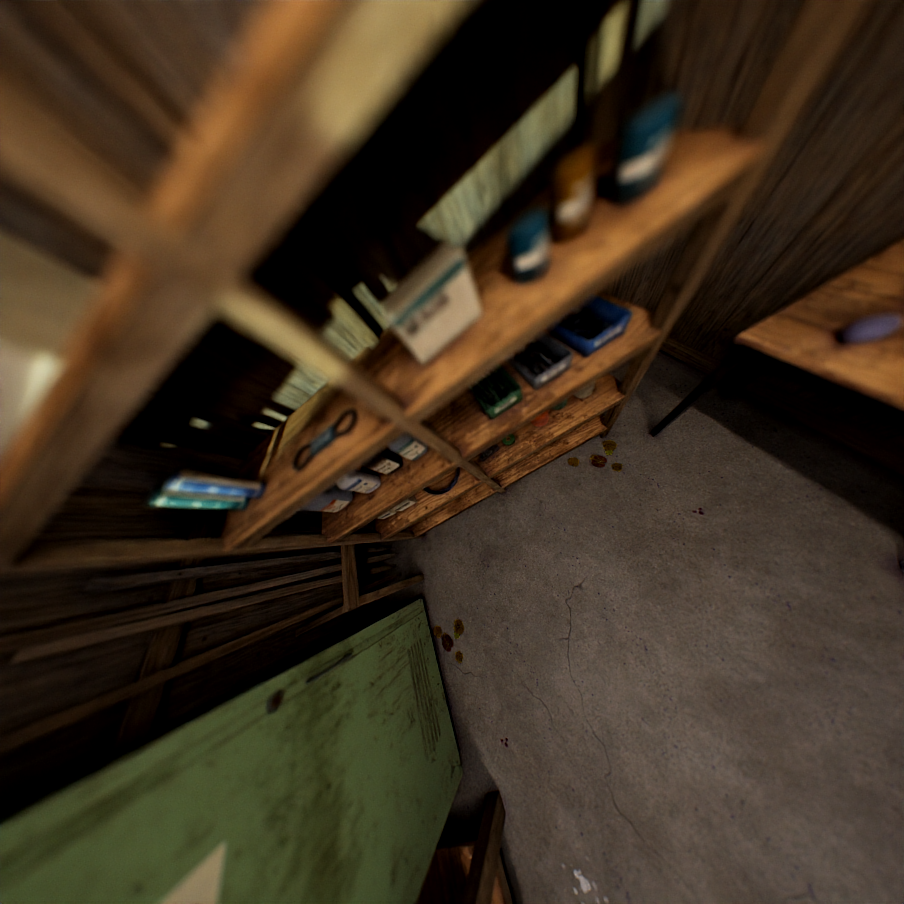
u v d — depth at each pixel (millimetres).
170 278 200
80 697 612
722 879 677
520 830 903
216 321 548
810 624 769
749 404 1068
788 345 549
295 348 285
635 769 827
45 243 381
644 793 798
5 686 548
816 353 520
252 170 173
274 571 1162
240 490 602
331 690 758
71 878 350
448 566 1485
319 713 700
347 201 475
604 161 471
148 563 834
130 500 842
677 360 1295
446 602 1399
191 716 672
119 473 767
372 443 512
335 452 543
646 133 319
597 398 953
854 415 829
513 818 924
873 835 604
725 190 344
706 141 358
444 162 484
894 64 483
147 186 376
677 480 1088
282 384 739
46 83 293
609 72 420
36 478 291
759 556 879
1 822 348
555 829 862
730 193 352
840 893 597
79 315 314
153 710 668
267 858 495
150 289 201
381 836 666
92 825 379
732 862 679
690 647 874
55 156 141
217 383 660
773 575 845
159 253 186
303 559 1204
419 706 993
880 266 524
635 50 462
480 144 483
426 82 399
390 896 616
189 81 325
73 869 353
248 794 519
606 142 495
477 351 431
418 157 464
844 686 700
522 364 770
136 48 297
